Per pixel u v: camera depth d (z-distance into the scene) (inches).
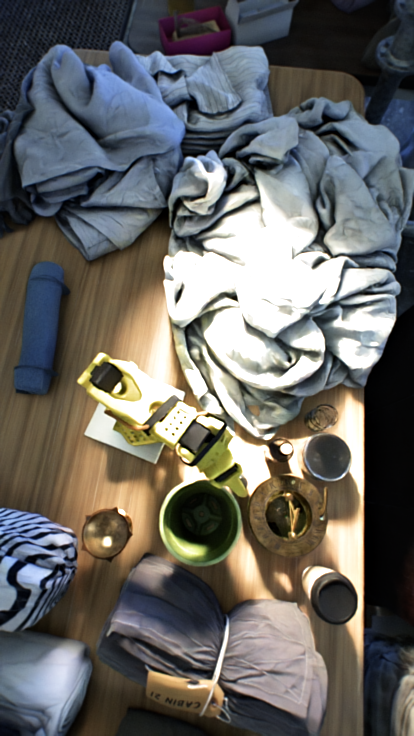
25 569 19.39
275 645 19.45
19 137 26.23
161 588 20.74
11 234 30.55
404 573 36.43
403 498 38.22
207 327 24.59
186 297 24.10
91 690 21.85
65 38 78.94
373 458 46.22
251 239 25.79
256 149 25.85
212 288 23.72
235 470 19.53
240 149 28.51
